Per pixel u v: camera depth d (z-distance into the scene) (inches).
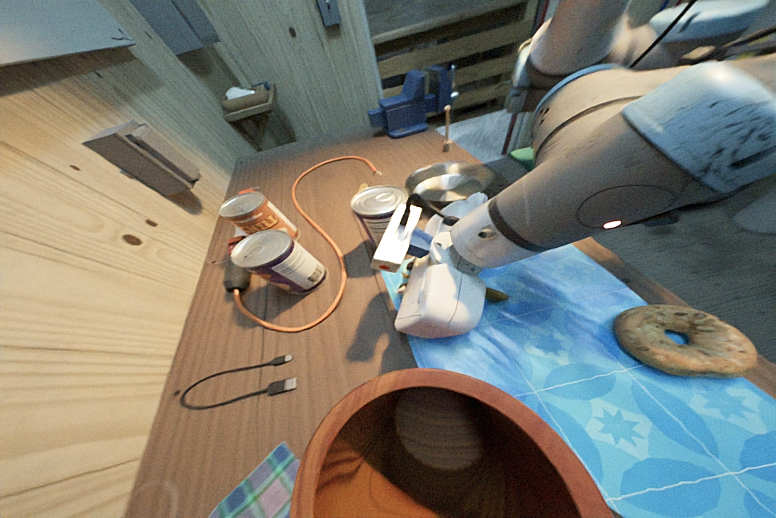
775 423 6.96
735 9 8.65
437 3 72.04
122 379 10.18
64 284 9.75
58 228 10.36
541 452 3.08
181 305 14.29
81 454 8.25
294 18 37.30
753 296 37.77
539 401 8.34
